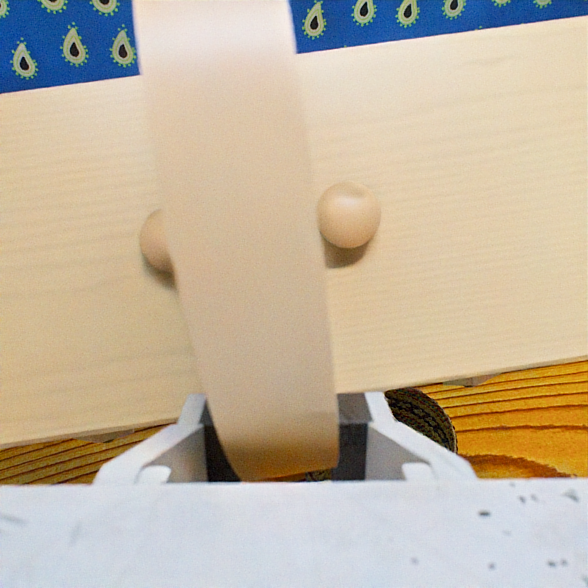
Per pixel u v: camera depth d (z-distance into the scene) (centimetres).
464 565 6.4
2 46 64.1
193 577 6.2
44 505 7.4
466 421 45.3
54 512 7.2
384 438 10.8
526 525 7.0
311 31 68.0
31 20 62.9
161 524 7.0
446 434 39.9
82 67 66.8
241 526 7.0
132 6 63.5
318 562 6.4
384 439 10.8
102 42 65.4
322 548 6.6
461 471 9.4
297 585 6.1
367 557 6.5
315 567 6.3
